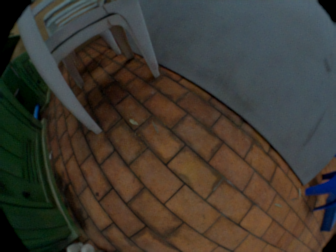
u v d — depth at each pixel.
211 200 0.350
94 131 0.445
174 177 0.393
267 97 0.373
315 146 0.231
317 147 0.220
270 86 0.347
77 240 0.207
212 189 0.369
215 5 0.310
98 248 0.219
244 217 0.302
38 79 0.484
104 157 0.425
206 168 0.404
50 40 0.103
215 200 0.349
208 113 0.507
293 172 0.347
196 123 0.485
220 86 0.497
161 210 0.339
